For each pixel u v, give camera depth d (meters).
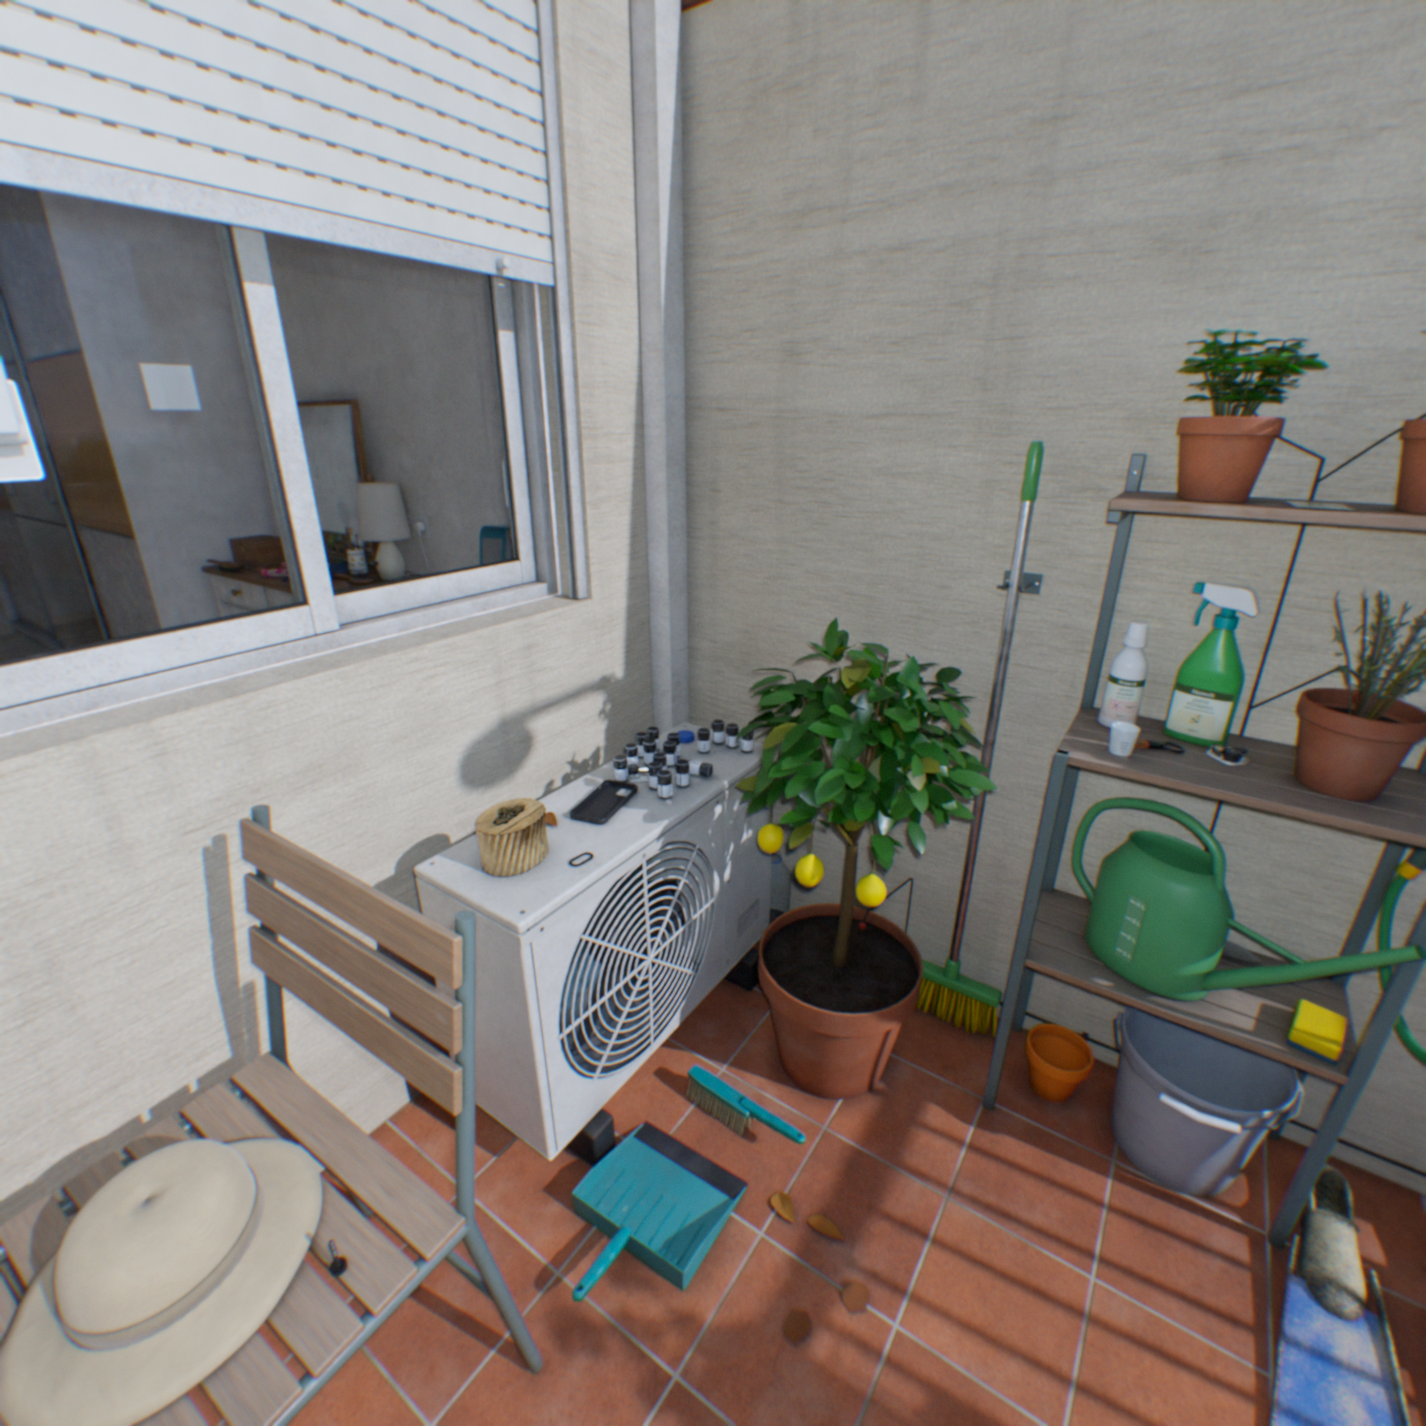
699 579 1.797
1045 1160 1.357
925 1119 1.441
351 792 1.223
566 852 1.246
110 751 0.921
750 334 1.518
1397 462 1.013
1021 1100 1.481
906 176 1.258
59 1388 0.646
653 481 1.661
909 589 1.494
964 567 1.415
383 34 1.022
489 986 1.179
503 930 1.094
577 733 1.671
